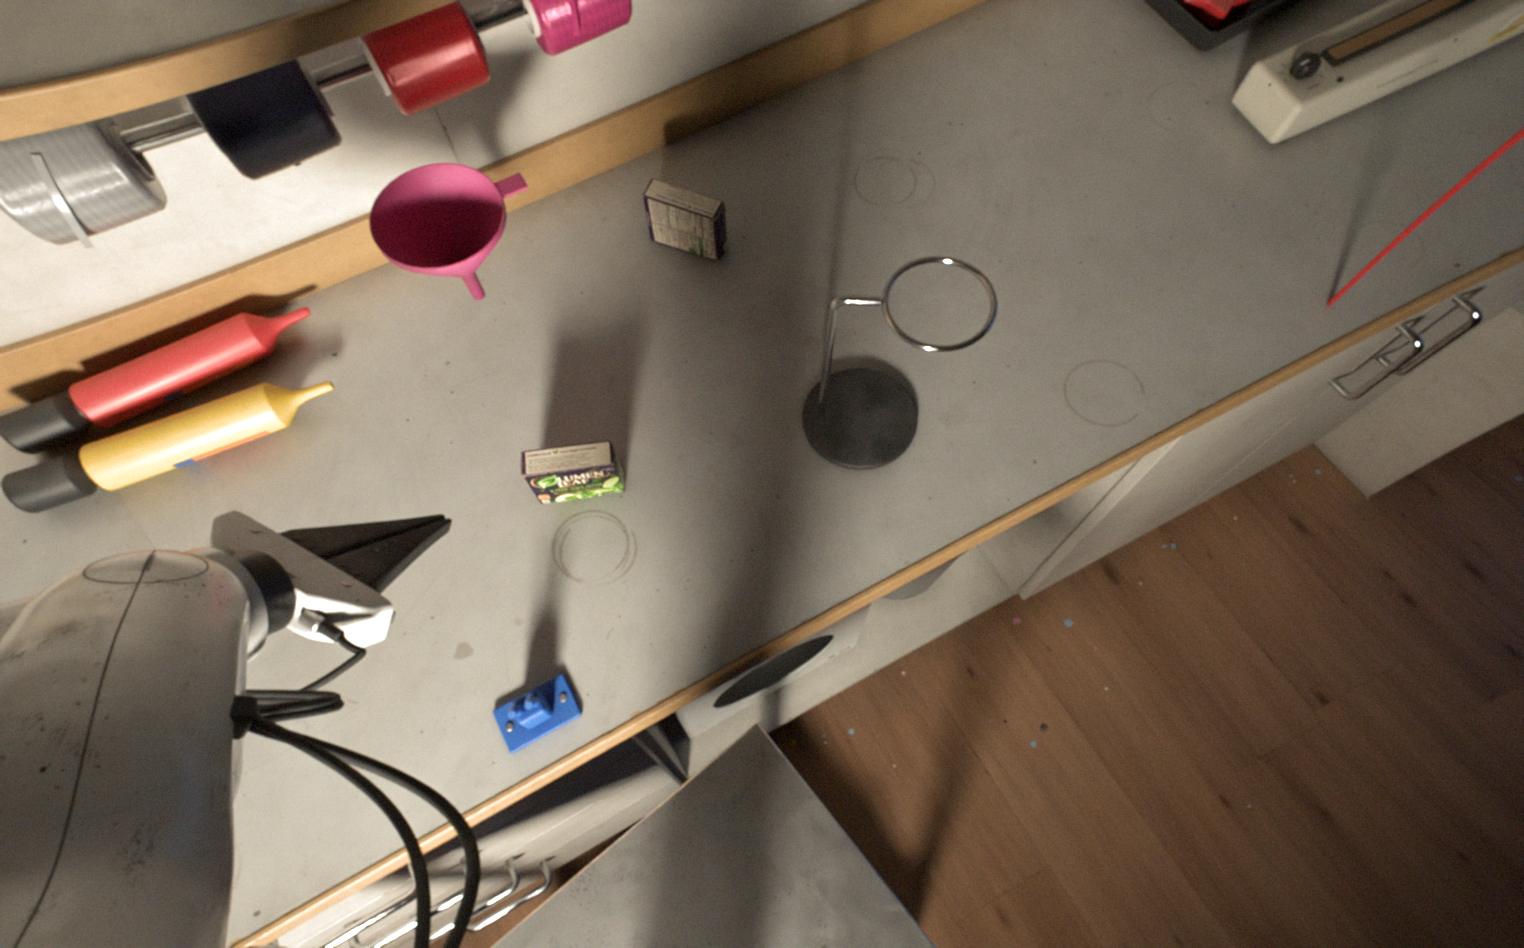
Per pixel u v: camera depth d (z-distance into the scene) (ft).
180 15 1.885
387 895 3.219
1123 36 3.770
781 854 2.570
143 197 2.327
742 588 2.885
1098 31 3.785
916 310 3.286
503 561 2.942
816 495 3.007
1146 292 3.287
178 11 1.888
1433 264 3.294
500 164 3.300
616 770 3.480
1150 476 3.927
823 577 2.893
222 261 3.109
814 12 3.478
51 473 2.939
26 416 3.019
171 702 1.135
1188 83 3.661
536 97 3.166
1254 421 4.033
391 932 3.248
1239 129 3.563
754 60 3.485
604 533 2.972
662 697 2.756
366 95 2.861
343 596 1.880
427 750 2.715
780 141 3.612
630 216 3.485
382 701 2.775
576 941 2.500
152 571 1.335
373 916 2.778
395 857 2.601
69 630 1.181
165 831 1.069
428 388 3.205
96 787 1.055
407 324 3.312
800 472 3.042
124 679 1.129
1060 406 3.116
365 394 3.200
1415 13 3.423
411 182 2.594
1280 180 3.462
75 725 1.080
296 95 2.323
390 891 3.193
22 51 1.838
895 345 3.230
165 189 2.815
